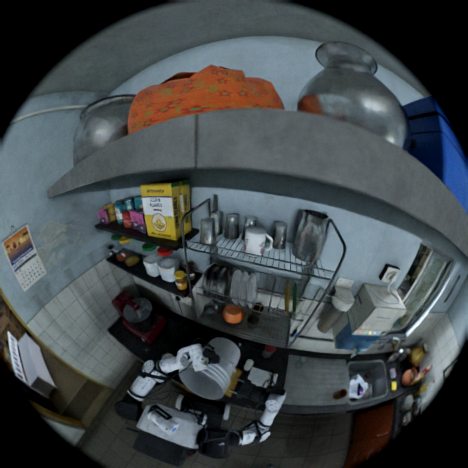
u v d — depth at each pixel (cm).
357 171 8.7
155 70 40.6
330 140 8.5
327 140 8.6
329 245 63.3
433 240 31.9
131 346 100.0
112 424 51.8
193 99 18.0
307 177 10.8
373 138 6.6
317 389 72.3
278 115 8.9
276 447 57.3
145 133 12.9
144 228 73.9
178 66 38.7
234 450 58.6
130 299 114.9
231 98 17.9
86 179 20.5
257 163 11.5
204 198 74.1
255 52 28.3
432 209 5.4
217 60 34.7
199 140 11.9
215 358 65.3
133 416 27.8
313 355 101.2
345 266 64.4
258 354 107.6
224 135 11.1
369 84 5.8
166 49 26.4
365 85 6.4
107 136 29.3
